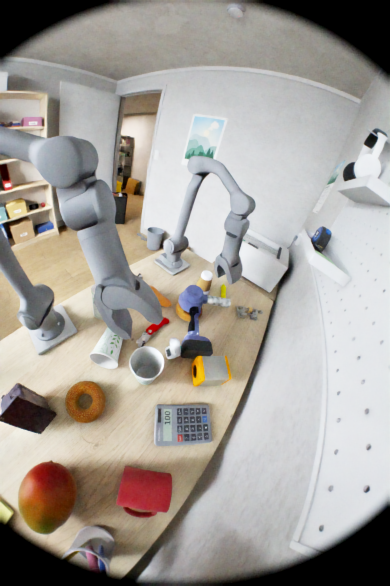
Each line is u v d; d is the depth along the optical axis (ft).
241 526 0.332
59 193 0.568
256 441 0.819
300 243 3.313
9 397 0.605
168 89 3.842
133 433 0.980
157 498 0.548
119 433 0.952
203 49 2.036
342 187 0.975
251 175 4.343
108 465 0.759
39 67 1.874
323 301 1.039
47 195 5.406
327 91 1.845
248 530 0.293
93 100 4.109
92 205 0.615
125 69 3.320
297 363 1.050
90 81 3.577
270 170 3.955
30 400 0.702
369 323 0.497
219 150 4.418
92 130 5.087
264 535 0.233
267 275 2.811
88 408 0.957
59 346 1.286
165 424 1.044
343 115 1.999
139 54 2.429
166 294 2.157
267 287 2.918
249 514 0.371
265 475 0.525
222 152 4.408
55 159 0.435
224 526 0.381
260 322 2.200
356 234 0.909
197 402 1.278
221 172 1.475
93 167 0.606
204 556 0.251
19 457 0.548
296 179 3.673
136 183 13.072
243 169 4.373
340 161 2.380
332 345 0.689
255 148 3.829
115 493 0.626
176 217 6.722
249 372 1.599
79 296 1.763
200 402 1.282
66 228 7.091
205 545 0.314
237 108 3.365
